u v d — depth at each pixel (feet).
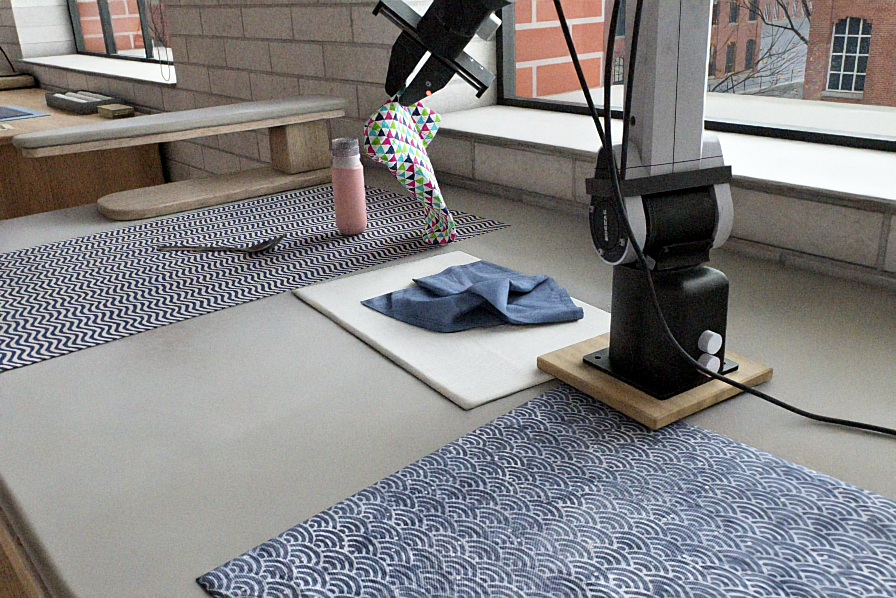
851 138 3.453
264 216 3.997
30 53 10.656
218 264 3.329
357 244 3.504
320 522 1.703
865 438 1.922
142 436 2.069
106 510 1.779
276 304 2.891
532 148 3.964
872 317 2.573
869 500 1.696
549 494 1.762
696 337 2.047
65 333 2.710
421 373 2.323
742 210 3.178
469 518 1.695
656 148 1.967
